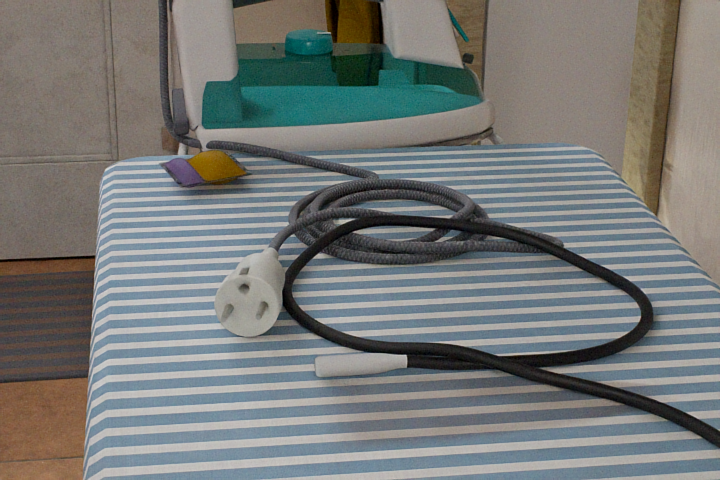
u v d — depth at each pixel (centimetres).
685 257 88.8
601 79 245.0
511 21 238.4
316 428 69.0
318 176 101.0
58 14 280.7
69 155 292.1
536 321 80.2
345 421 69.7
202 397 71.6
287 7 287.2
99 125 291.0
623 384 73.6
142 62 285.7
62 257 301.1
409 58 109.4
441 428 69.2
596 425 69.7
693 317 81.0
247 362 75.1
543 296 83.2
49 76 285.4
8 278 290.4
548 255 88.8
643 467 66.3
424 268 86.6
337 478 65.0
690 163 120.1
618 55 243.7
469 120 111.8
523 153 106.2
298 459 66.4
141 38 283.7
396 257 86.7
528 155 105.8
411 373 74.3
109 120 290.9
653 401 70.4
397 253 87.6
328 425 69.3
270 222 93.0
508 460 66.6
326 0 274.4
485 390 72.8
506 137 246.7
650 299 83.1
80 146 292.2
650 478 65.4
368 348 75.8
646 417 70.5
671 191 124.8
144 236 90.5
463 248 86.7
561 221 94.0
